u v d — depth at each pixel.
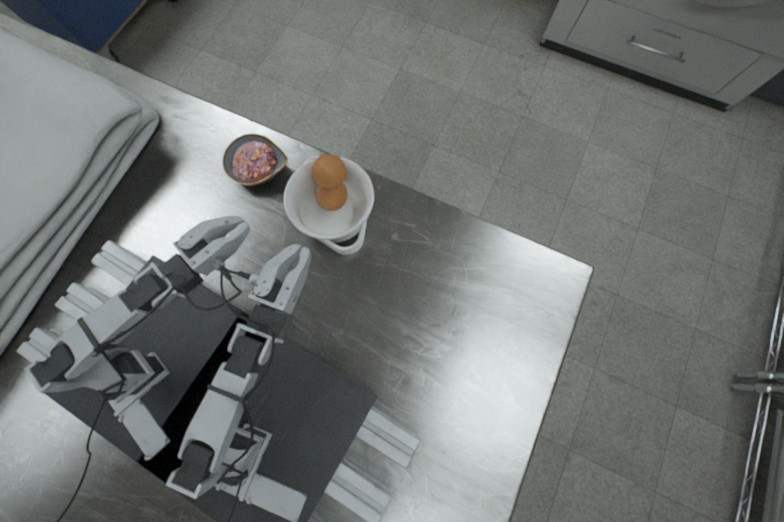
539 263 0.609
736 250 1.528
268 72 1.777
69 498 0.521
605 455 1.326
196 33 1.842
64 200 0.577
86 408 0.510
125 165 0.650
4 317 0.560
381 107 1.721
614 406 1.370
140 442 0.495
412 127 1.692
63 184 0.558
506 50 1.805
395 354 0.572
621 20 1.542
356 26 1.849
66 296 0.565
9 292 0.564
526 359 0.569
